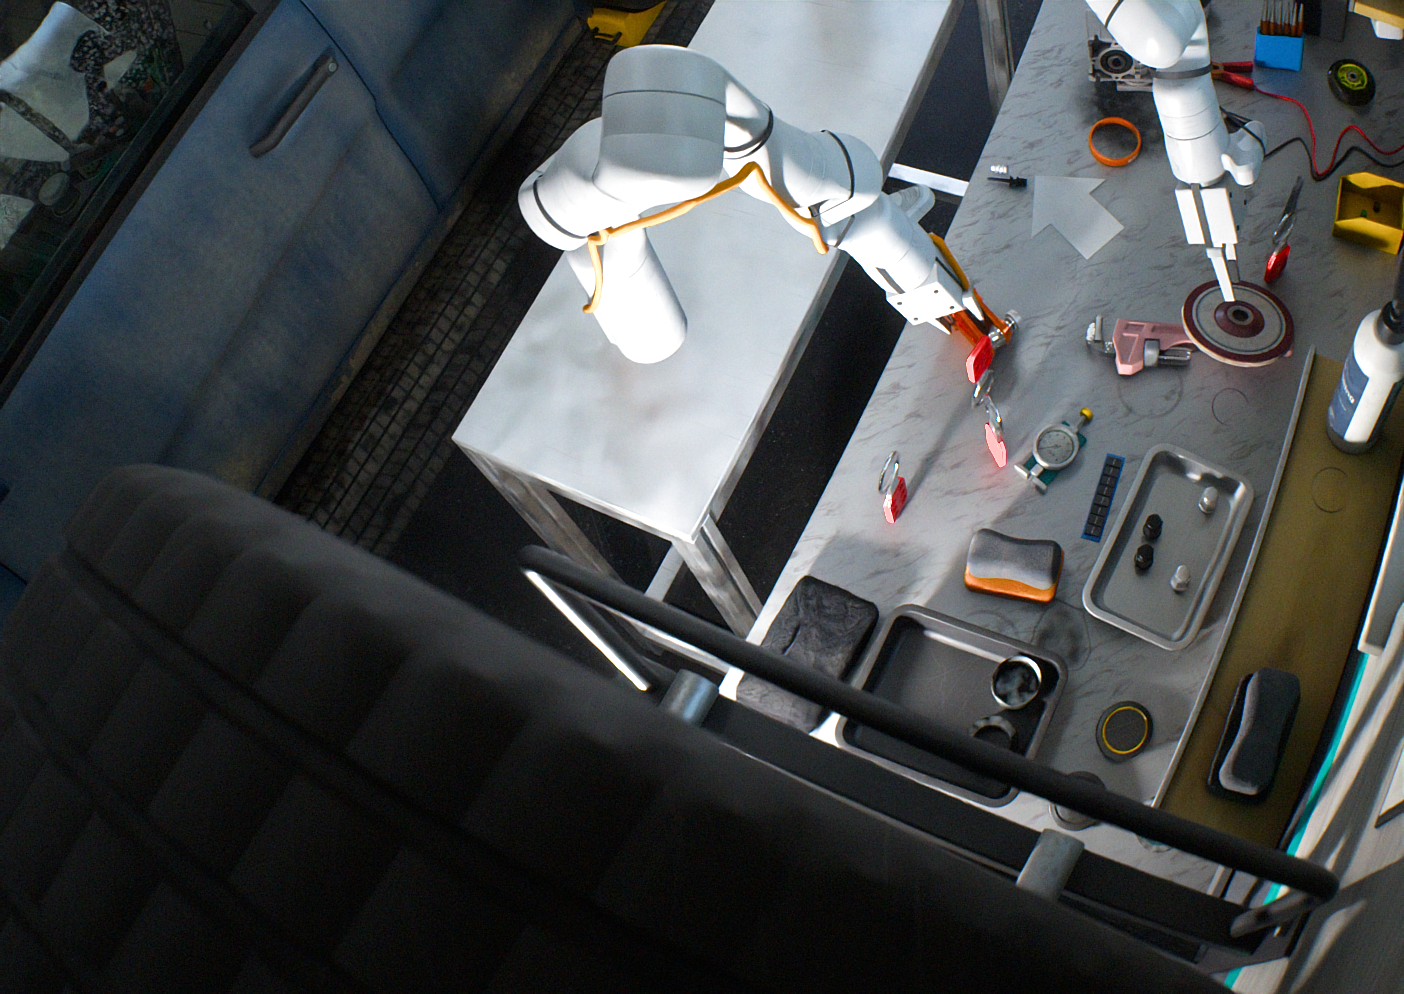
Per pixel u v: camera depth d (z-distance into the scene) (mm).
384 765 277
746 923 245
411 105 2483
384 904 260
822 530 1355
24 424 1943
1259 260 1301
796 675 597
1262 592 893
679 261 1602
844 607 1271
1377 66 1353
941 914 245
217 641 316
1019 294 1412
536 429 1546
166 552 352
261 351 2344
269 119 2205
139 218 2035
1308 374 960
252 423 2374
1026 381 1351
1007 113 1553
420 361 2834
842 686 587
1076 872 711
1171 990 249
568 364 1580
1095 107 1504
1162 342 1282
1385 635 682
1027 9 2735
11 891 306
